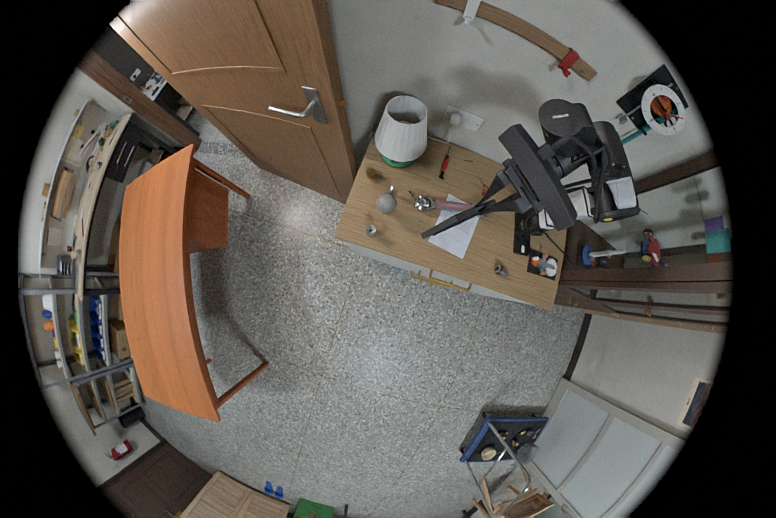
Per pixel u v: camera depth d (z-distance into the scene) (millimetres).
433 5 220
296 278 1438
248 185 1466
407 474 1363
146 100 666
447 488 1349
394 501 1341
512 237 687
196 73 374
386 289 1436
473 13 199
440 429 1388
